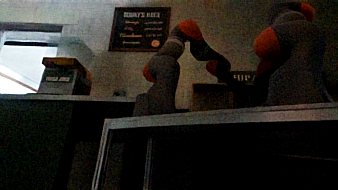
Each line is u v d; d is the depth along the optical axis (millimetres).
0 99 1620
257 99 1613
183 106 2069
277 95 887
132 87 2186
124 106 1624
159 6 2511
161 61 1299
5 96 1590
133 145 1429
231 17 2371
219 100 2050
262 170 1826
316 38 928
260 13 2354
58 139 1470
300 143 1314
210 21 2379
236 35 2289
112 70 2275
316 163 1577
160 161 1903
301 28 948
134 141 1438
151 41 2344
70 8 2606
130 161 1396
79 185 1413
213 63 1713
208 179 1833
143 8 2494
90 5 2599
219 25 2351
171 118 978
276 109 766
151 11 2482
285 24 990
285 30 970
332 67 2080
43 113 1553
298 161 1576
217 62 1705
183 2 2500
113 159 1443
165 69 1275
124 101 1499
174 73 1285
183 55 2264
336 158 1325
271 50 999
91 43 2414
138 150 1560
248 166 1843
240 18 2356
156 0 2544
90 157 1461
